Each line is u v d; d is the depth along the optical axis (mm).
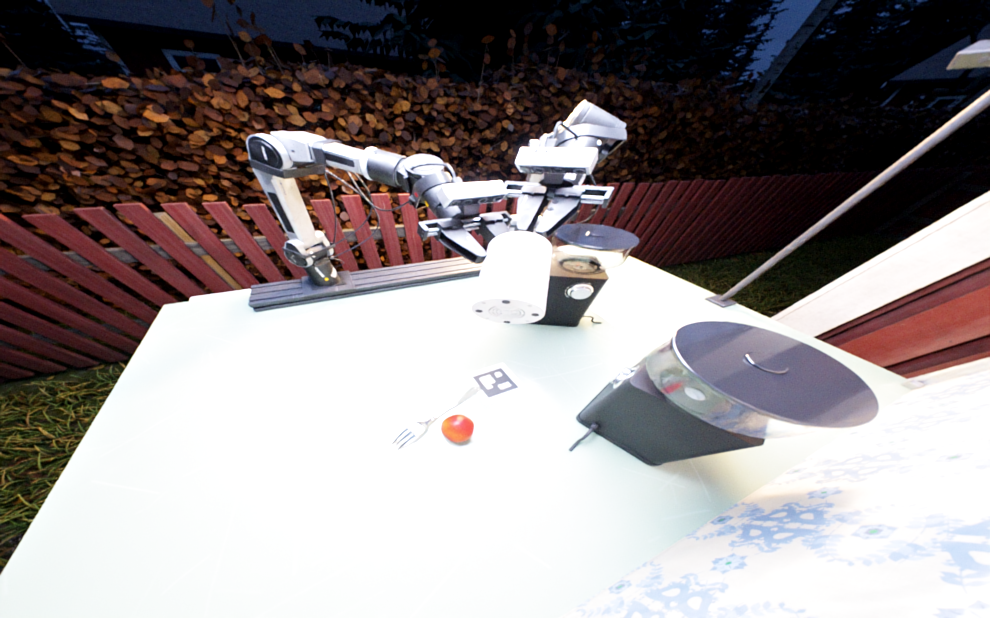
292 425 461
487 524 359
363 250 1328
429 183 390
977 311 694
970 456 272
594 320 727
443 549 337
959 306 714
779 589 210
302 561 324
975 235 652
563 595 308
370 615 291
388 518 361
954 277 705
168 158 1359
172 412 473
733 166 2528
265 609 292
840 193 2450
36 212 1225
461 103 1474
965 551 177
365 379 544
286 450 427
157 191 1330
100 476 389
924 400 479
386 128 1411
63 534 337
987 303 679
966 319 711
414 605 298
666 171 2518
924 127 2852
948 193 3392
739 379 242
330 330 659
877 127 2794
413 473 406
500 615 294
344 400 504
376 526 353
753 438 282
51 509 356
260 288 736
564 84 1524
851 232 3426
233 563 321
